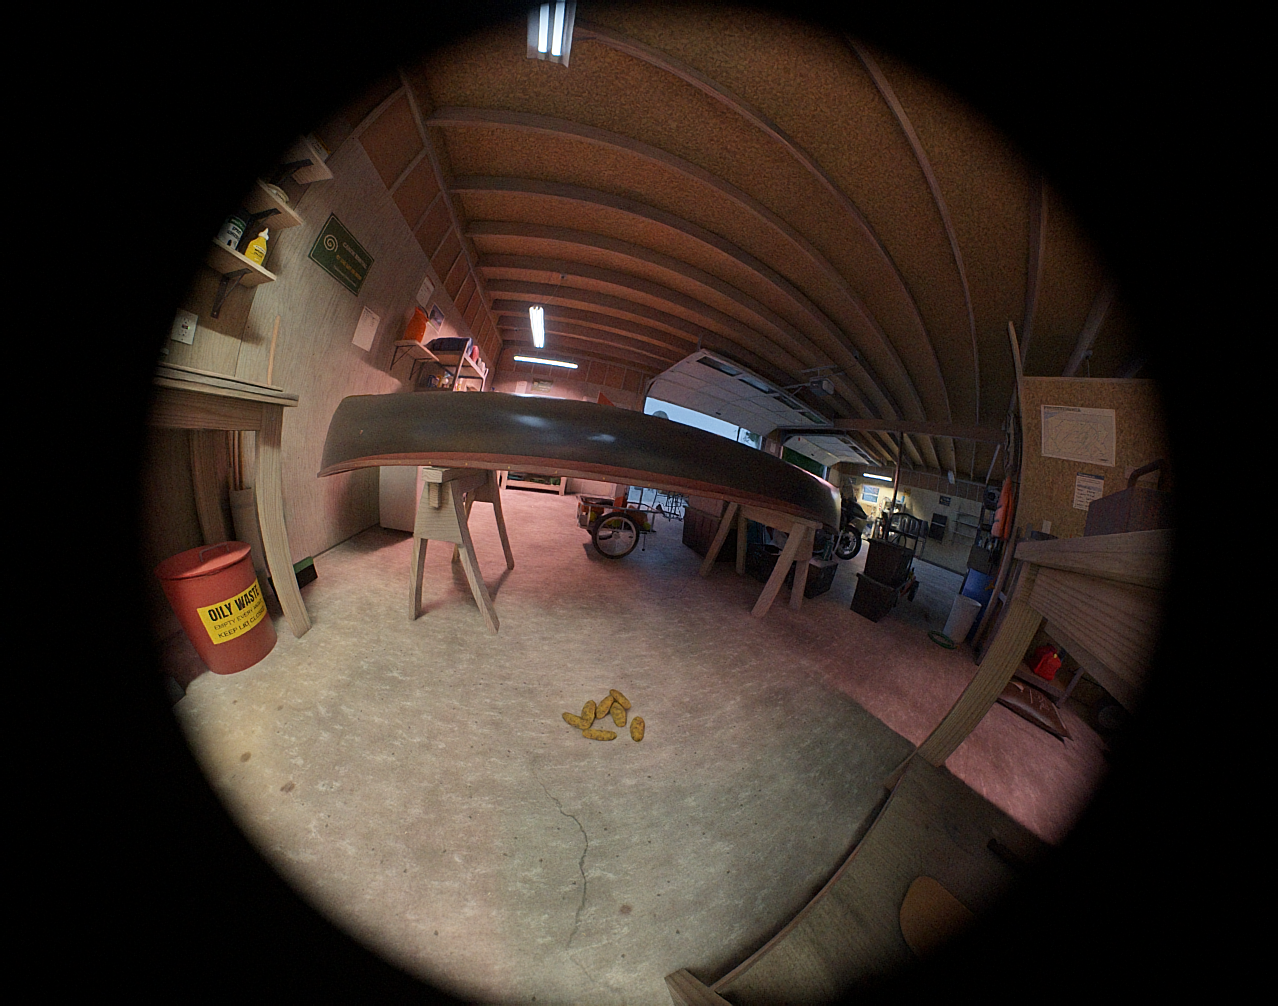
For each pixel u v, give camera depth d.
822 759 0.449
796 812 0.285
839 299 1.698
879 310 1.501
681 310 3.025
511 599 1.176
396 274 0.607
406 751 0.238
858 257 0.999
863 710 0.626
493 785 0.286
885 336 1.804
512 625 0.978
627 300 2.902
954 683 0.562
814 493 1.478
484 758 0.350
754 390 4.450
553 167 0.595
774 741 0.568
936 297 0.816
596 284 2.506
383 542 1.157
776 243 1.289
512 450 0.778
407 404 0.654
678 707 0.736
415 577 0.698
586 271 2.090
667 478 0.994
